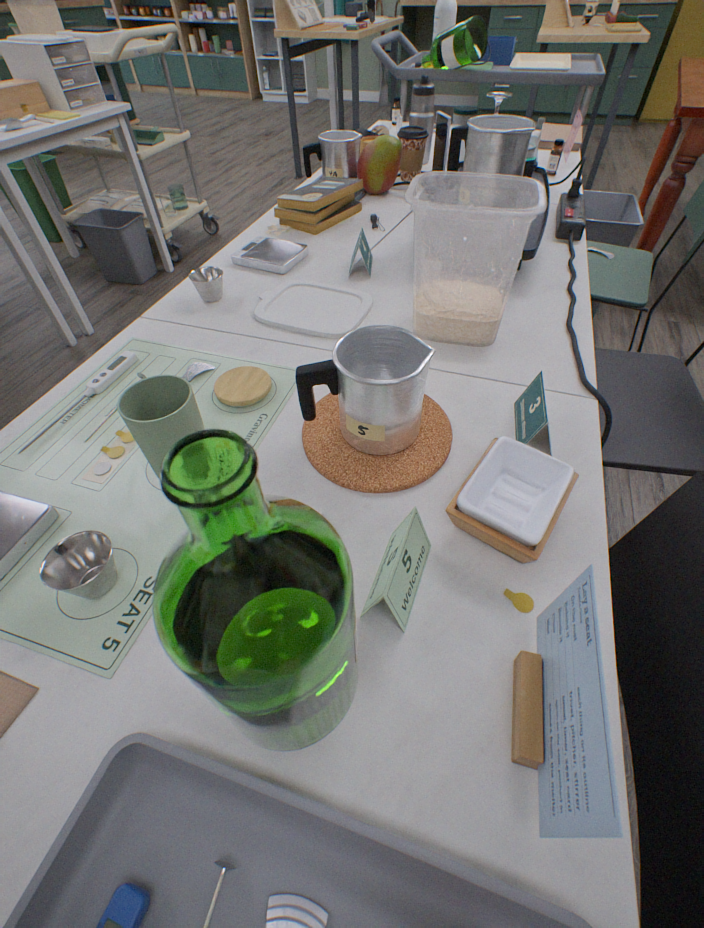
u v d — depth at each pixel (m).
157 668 0.379
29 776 0.329
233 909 0.281
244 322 0.750
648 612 0.485
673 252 2.613
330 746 0.339
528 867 0.294
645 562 0.501
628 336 2.027
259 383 0.614
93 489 0.509
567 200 1.030
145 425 0.440
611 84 4.412
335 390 0.504
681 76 2.102
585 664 0.292
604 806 0.237
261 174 3.678
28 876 0.294
